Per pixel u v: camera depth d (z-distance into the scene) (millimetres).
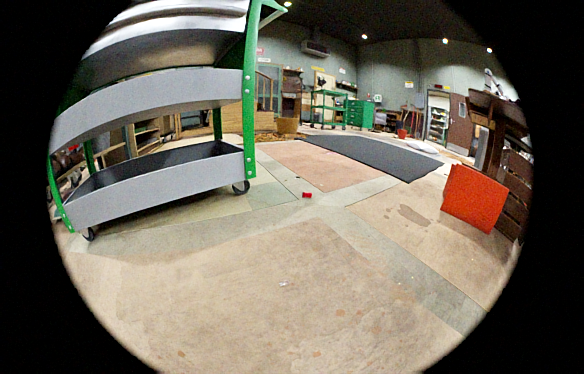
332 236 335
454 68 1766
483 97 199
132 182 230
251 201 472
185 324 109
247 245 304
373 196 509
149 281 156
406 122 4453
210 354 72
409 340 68
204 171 358
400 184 608
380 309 150
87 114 83
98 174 283
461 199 310
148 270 178
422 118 3795
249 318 151
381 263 245
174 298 148
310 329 137
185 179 329
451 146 2911
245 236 329
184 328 101
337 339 114
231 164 403
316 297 193
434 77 2695
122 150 854
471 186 270
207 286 194
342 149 1167
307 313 165
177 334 84
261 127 2346
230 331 122
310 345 109
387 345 78
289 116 5271
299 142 1445
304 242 319
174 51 261
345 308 167
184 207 411
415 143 1772
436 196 488
